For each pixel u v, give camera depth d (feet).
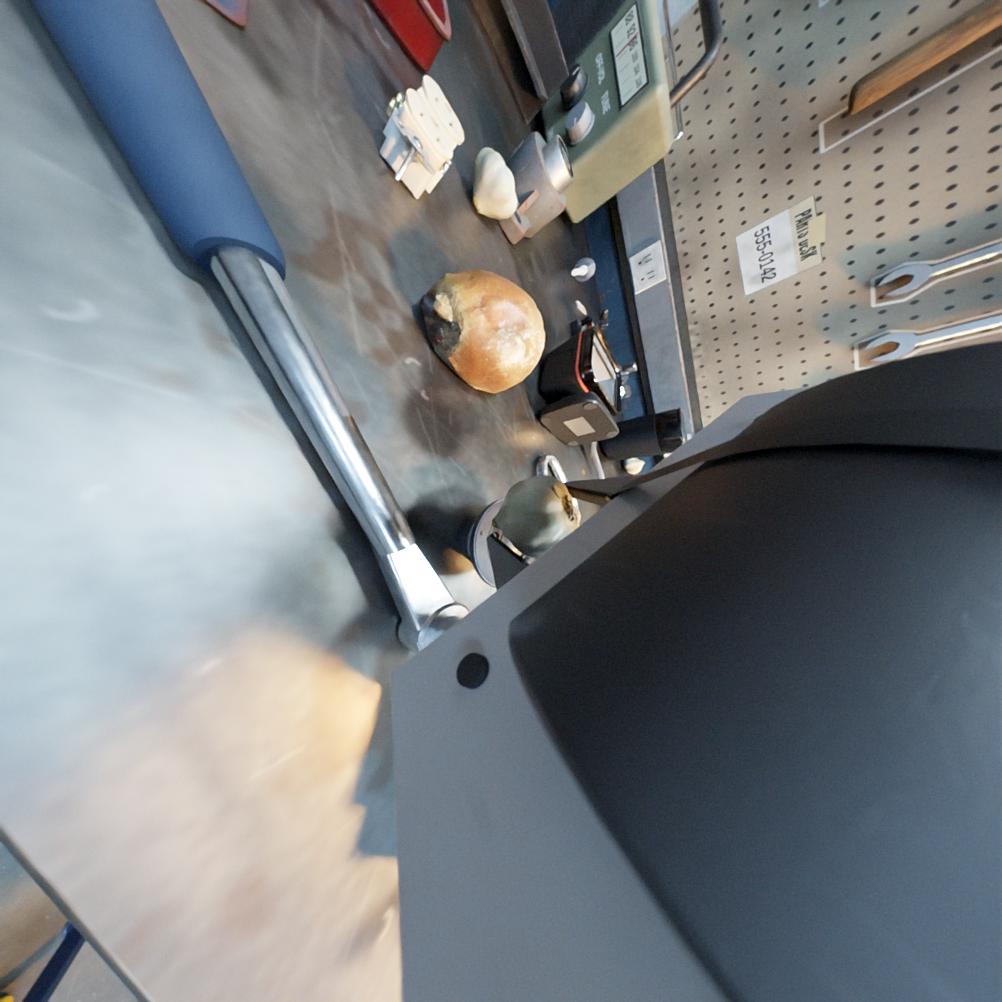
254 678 0.329
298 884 0.338
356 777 0.401
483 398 0.736
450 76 0.787
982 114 0.958
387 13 0.594
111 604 0.259
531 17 0.963
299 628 0.368
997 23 0.867
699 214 1.440
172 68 0.261
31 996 1.427
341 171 0.491
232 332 0.349
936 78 0.985
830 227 1.214
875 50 1.034
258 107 0.401
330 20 0.508
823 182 1.189
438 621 0.456
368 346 0.493
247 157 0.383
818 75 1.118
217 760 0.299
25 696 0.223
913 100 1.021
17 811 0.216
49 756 0.228
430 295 0.557
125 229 0.291
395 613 0.476
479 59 0.931
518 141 1.104
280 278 0.335
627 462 1.738
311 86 0.466
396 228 0.573
